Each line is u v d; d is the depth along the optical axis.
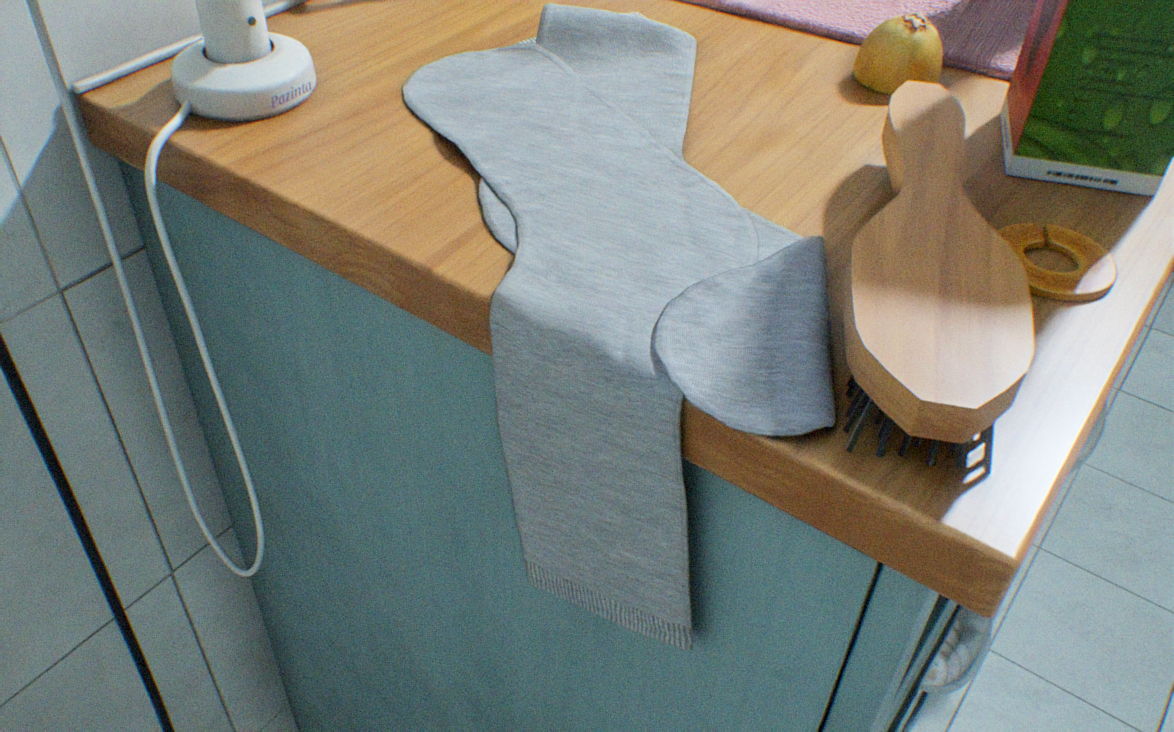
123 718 0.744
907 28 0.517
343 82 0.526
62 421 0.591
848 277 0.356
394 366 0.488
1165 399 1.619
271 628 0.833
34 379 0.564
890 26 0.521
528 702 0.603
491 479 0.489
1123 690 1.232
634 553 0.423
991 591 0.317
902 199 0.385
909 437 0.332
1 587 0.605
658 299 0.390
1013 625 1.298
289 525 0.684
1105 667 1.255
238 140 0.480
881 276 0.349
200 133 0.484
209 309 0.578
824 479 0.335
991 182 0.468
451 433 0.489
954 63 0.555
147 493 0.670
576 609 0.507
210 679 0.811
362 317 0.481
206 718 0.828
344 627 0.726
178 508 0.699
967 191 0.461
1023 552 0.310
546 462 0.420
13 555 0.602
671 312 0.381
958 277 0.350
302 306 0.511
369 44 0.561
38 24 0.452
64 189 0.531
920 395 0.305
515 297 0.391
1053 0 0.443
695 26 0.588
